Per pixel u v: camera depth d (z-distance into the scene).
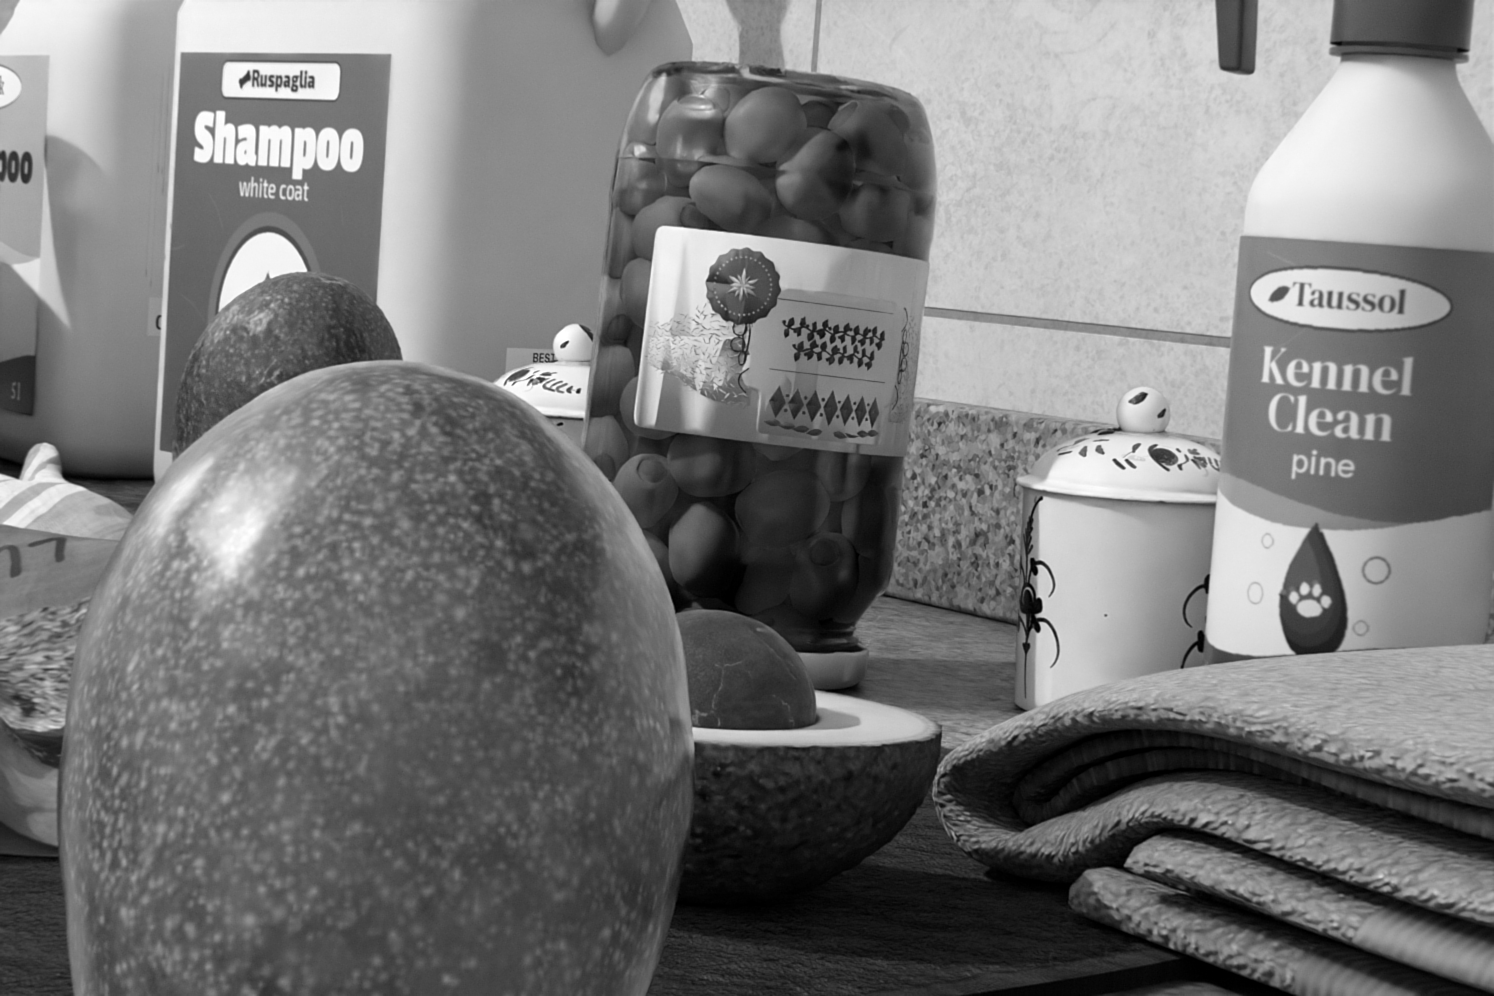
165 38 1.212
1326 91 0.714
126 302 1.216
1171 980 0.511
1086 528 0.775
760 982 0.475
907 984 0.481
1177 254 0.946
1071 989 0.493
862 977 0.483
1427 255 0.687
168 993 0.296
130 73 1.205
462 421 0.323
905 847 0.588
